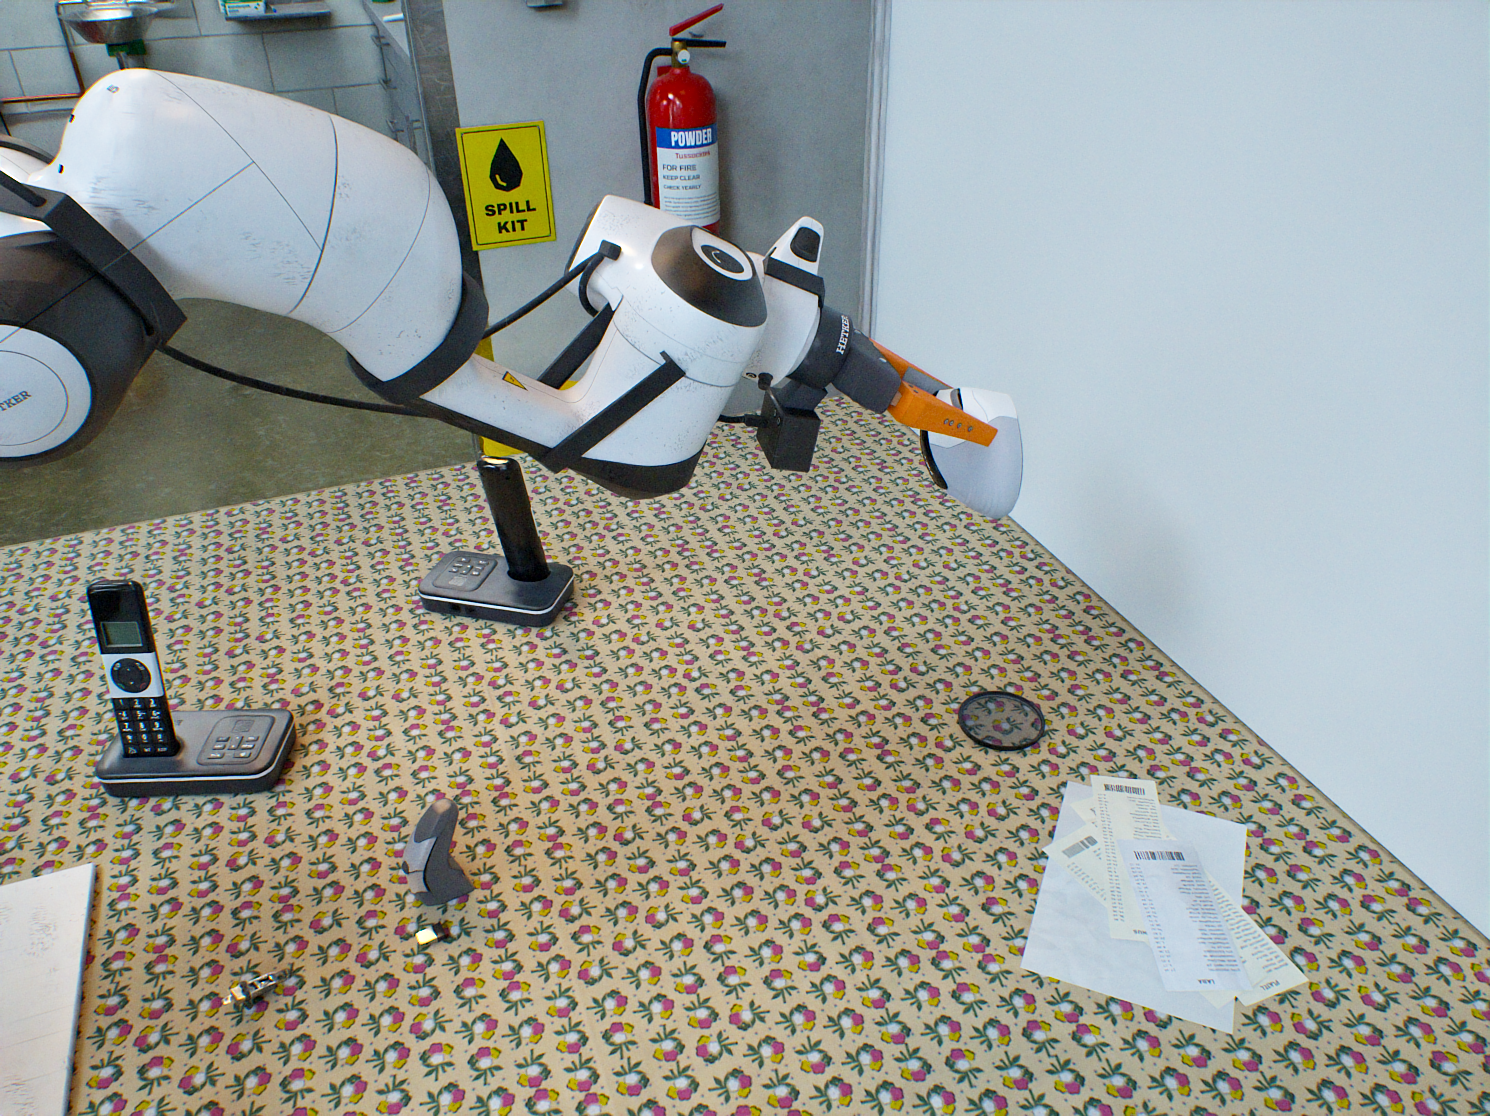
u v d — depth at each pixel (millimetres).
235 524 1406
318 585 1291
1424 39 765
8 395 502
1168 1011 819
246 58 4157
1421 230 796
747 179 2601
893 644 1184
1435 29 756
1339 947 863
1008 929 882
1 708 1120
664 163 2367
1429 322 805
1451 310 788
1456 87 751
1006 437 914
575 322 2628
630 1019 821
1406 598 872
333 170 577
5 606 1266
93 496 2961
